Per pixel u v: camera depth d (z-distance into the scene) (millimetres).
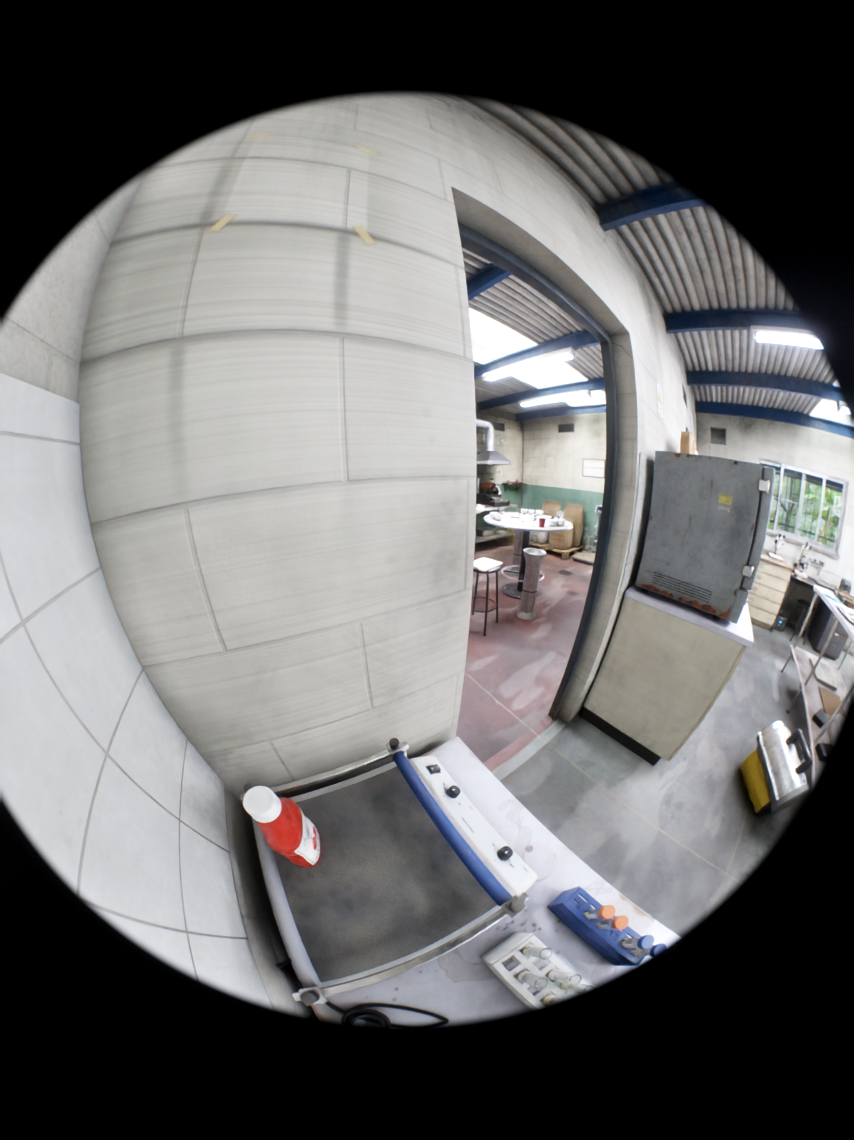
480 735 1317
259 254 170
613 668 1113
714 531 632
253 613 309
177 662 269
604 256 457
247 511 276
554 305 1315
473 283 1229
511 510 5539
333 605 361
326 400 282
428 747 584
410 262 255
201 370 202
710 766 615
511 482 5182
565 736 1198
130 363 153
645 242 407
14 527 66
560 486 4656
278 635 333
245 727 339
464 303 315
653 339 786
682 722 723
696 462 648
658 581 897
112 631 197
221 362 210
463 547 445
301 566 326
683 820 454
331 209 172
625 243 492
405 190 188
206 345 193
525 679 1716
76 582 147
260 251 169
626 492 876
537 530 2364
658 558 887
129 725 171
